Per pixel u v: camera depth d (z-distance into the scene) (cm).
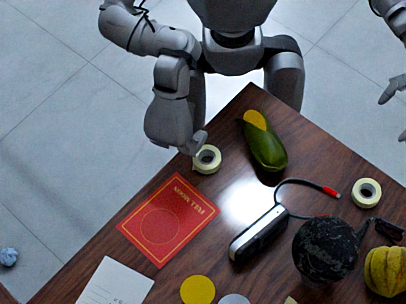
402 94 216.9
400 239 109.8
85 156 211.6
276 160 115.8
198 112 147.0
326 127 211.9
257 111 127.5
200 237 114.7
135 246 114.5
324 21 235.3
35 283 190.0
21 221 200.8
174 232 115.3
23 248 196.0
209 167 119.6
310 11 238.1
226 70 138.6
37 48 236.8
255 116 120.7
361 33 231.6
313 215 115.5
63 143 214.7
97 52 233.7
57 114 220.8
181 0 244.4
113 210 201.1
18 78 230.1
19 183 207.9
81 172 208.6
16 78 230.2
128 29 106.5
